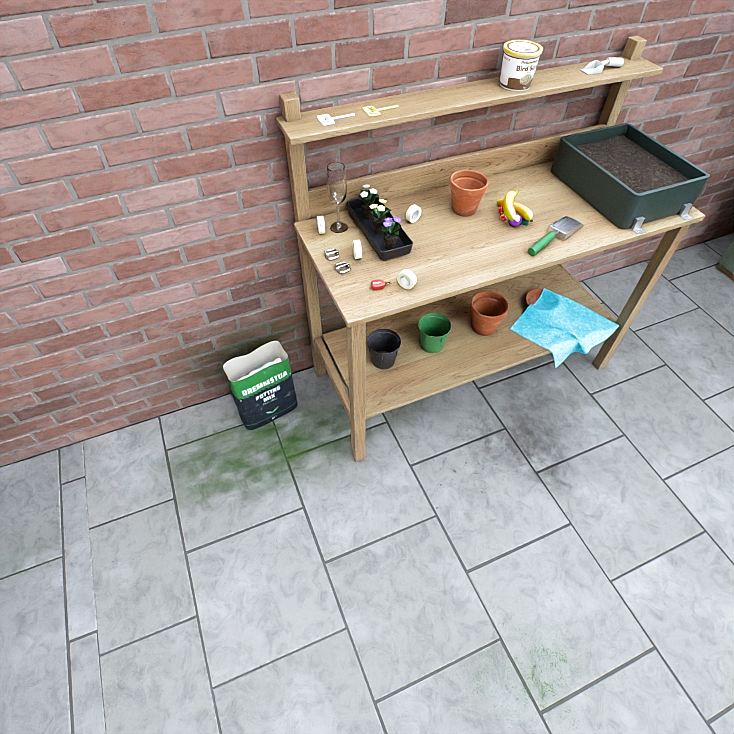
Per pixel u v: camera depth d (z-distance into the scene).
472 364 1.994
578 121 1.891
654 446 2.084
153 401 2.091
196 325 1.885
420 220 1.647
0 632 1.631
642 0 1.616
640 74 1.632
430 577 1.753
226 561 1.786
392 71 1.466
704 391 2.265
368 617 1.671
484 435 2.120
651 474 2.003
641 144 1.789
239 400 1.952
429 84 1.542
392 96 1.494
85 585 1.728
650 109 1.992
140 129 1.314
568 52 1.650
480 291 2.262
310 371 2.333
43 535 1.839
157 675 1.559
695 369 2.346
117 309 1.694
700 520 1.881
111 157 1.333
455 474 2.004
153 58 1.207
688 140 2.227
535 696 1.527
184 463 2.032
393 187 1.694
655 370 2.343
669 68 1.870
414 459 2.046
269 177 1.562
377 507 1.916
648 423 2.156
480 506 1.919
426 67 1.499
